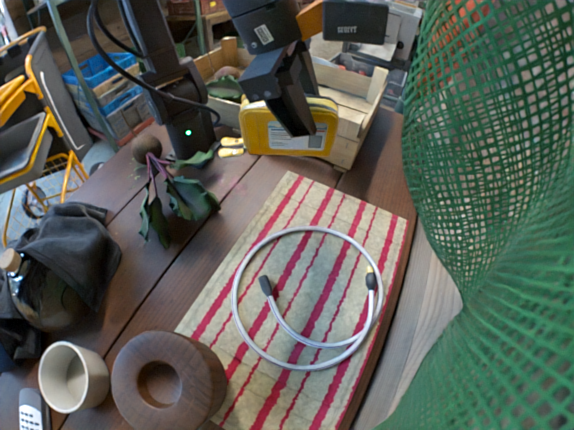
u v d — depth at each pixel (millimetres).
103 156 1667
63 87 984
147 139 394
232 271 317
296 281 313
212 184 409
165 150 460
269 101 193
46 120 855
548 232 64
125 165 432
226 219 368
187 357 191
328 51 3183
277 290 305
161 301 286
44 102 826
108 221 353
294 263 328
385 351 270
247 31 161
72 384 196
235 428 202
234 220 368
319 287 309
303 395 229
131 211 368
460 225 140
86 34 1263
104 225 348
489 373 94
